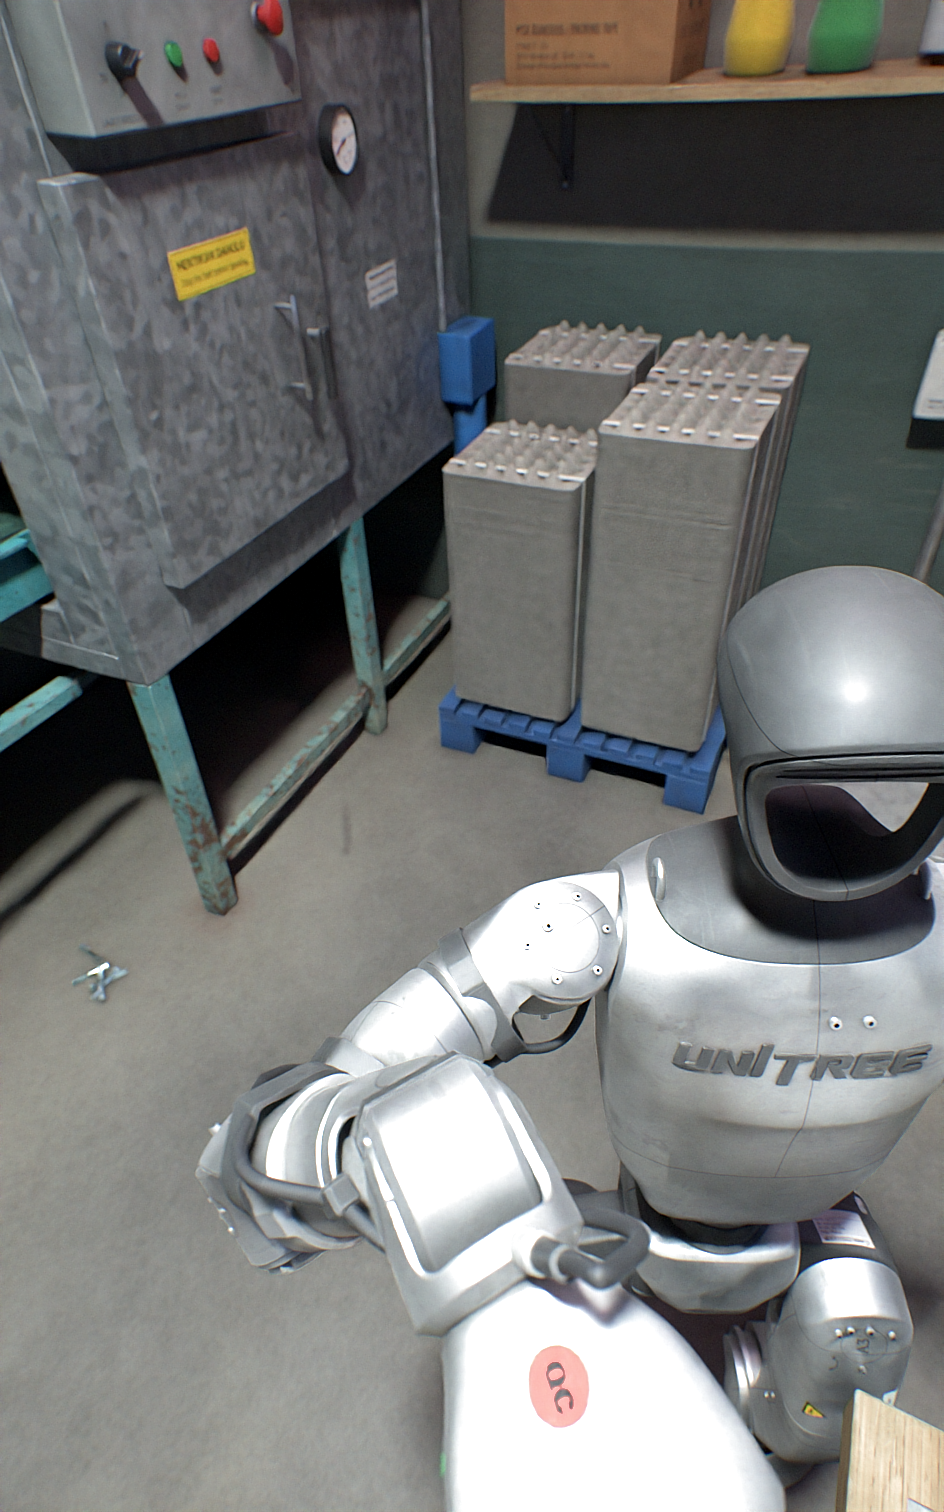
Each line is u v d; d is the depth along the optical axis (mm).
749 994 494
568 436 2059
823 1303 755
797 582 420
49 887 2076
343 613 2991
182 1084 1684
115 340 1318
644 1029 515
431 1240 282
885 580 403
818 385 2189
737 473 1702
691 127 2010
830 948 490
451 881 2045
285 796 2289
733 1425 258
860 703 366
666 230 2134
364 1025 485
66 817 2254
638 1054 529
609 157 2101
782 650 393
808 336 2140
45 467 1369
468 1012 485
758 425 1753
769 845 432
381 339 2025
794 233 2040
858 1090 517
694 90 1724
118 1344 1378
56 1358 1370
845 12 1654
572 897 515
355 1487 1243
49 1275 1454
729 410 1842
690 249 2136
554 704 2205
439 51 1997
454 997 488
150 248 1342
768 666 395
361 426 2027
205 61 1320
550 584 2004
